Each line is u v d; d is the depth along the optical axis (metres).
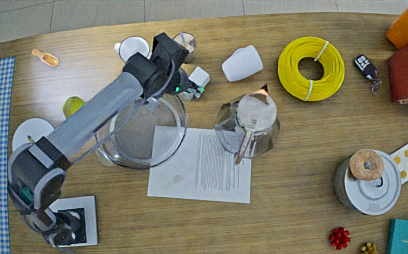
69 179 0.850
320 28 0.951
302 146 0.871
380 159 0.716
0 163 0.857
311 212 0.832
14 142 0.854
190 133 0.878
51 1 1.833
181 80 0.705
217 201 0.838
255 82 0.912
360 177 0.719
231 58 0.857
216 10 1.812
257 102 0.663
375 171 0.709
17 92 0.905
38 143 0.471
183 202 0.838
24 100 0.900
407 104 0.893
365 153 0.733
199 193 0.842
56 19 1.804
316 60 0.927
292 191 0.844
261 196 0.841
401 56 0.837
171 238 0.818
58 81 0.912
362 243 0.812
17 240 0.811
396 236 0.788
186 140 0.874
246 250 0.811
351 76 0.917
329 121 0.887
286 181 0.850
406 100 0.857
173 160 0.862
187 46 0.836
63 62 0.925
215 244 0.814
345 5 1.828
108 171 0.855
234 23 0.953
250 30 0.948
